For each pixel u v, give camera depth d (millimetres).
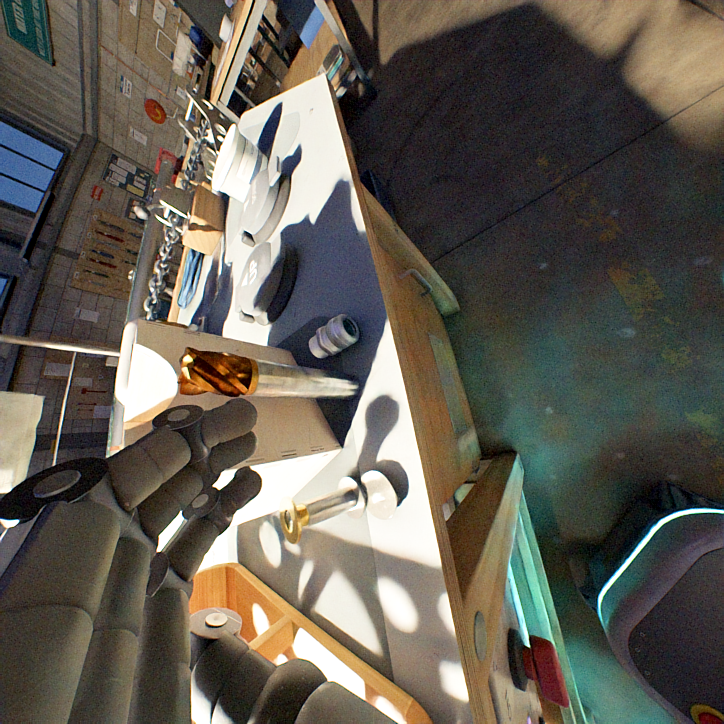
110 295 3795
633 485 520
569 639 555
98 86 3595
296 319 236
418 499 128
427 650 113
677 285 500
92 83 3509
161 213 465
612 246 589
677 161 509
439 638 109
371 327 166
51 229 3390
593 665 516
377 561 141
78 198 3780
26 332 2906
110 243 3934
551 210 697
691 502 408
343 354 183
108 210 4116
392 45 1314
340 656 142
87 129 4080
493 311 802
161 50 3356
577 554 574
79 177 3812
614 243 586
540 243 714
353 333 169
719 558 305
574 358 632
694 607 314
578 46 665
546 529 629
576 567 571
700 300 473
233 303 383
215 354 98
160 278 404
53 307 3192
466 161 914
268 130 388
